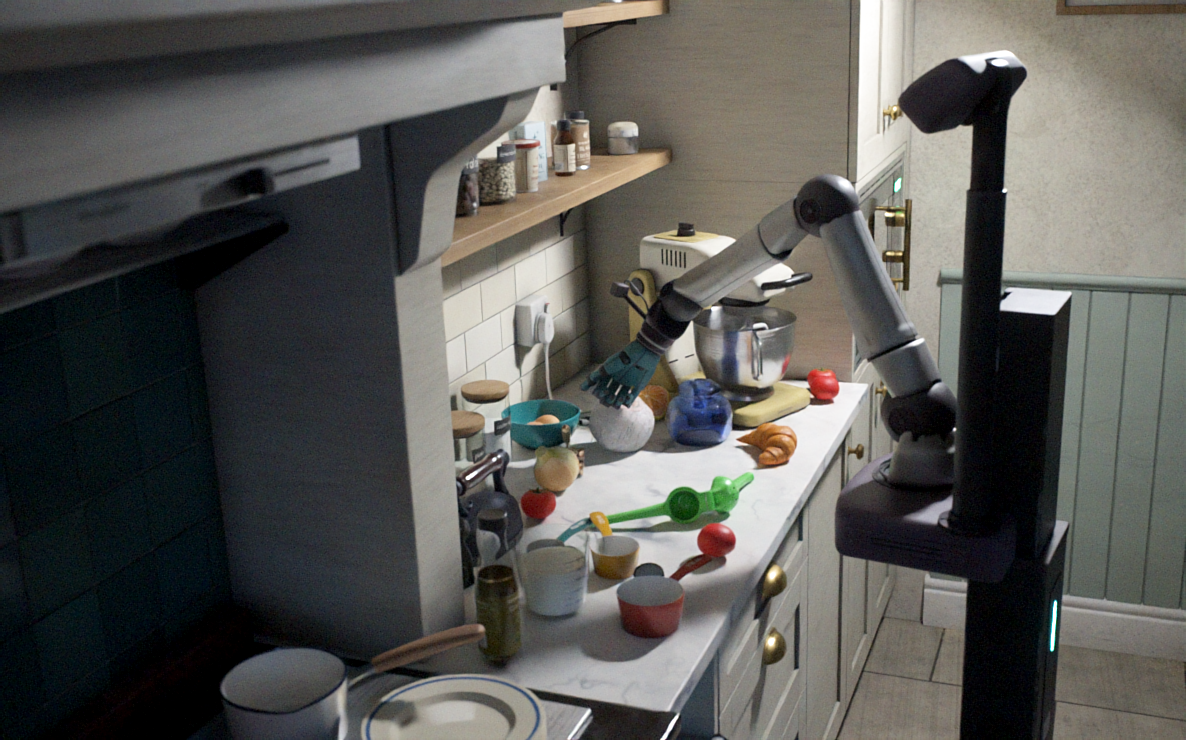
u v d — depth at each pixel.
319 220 1.589
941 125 1.703
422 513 1.684
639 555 2.018
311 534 1.730
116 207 0.902
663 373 2.681
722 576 1.938
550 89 2.704
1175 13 3.012
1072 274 3.268
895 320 2.019
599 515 2.054
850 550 1.974
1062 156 3.211
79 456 1.516
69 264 1.336
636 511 2.111
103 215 0.890
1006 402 1.909
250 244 1.599
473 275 2.422
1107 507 3.402
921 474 2.006
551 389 2.805
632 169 2.554
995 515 1.906
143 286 1.596
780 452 2.348
